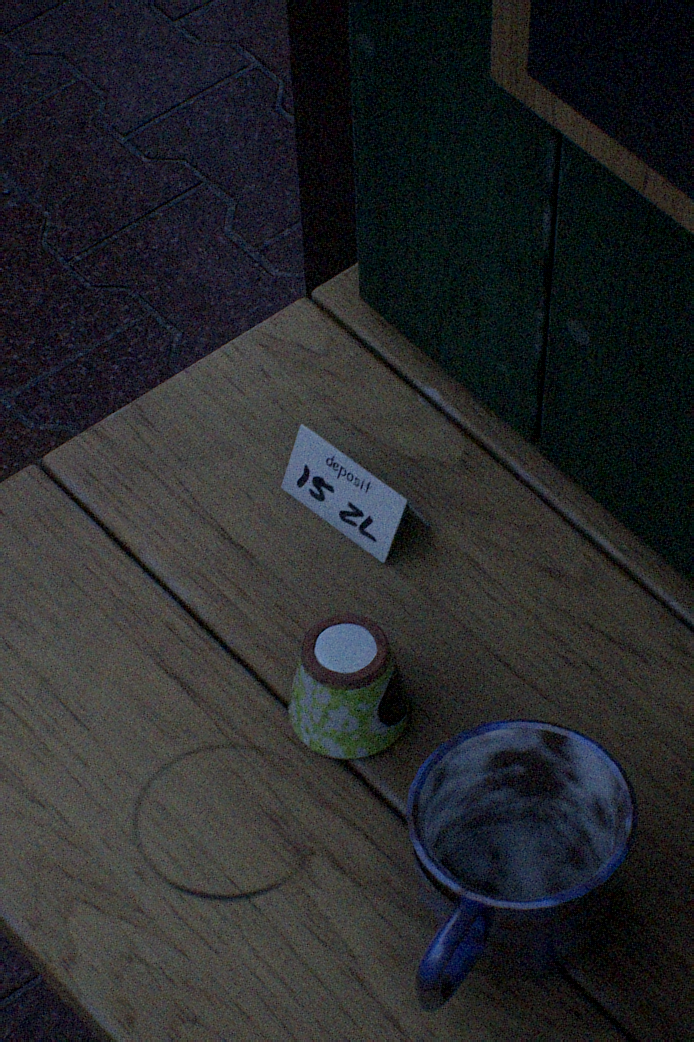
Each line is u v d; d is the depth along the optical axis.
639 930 0.974
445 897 0.906
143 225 2.387
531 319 1.014
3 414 2.270
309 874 0.991
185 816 1.006
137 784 1.015
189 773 1.017
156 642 1.051
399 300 1.105
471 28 0.900
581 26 0.817
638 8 0.783
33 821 1.007
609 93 0.831
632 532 1.076
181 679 1.041
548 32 0.836
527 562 1.069
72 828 1.005
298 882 0.989
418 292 1.084
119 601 1.063
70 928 0.980
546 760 0.939
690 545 1.029
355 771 1.023
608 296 0.949
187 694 1.037
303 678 0.987
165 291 2.342
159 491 1.093
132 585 1.067
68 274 2.357
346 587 1.064
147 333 2.315
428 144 0.987
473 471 1.095
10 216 2.397
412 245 1.058
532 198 0.947
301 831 1.002
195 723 1.030
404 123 0.991
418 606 1.058
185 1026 0.956
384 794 1.013
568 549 1.072
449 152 0.977
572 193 0.920
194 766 1.019
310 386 1.122
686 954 0.968
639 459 1.016
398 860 0.994
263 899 0.986
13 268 2.362
